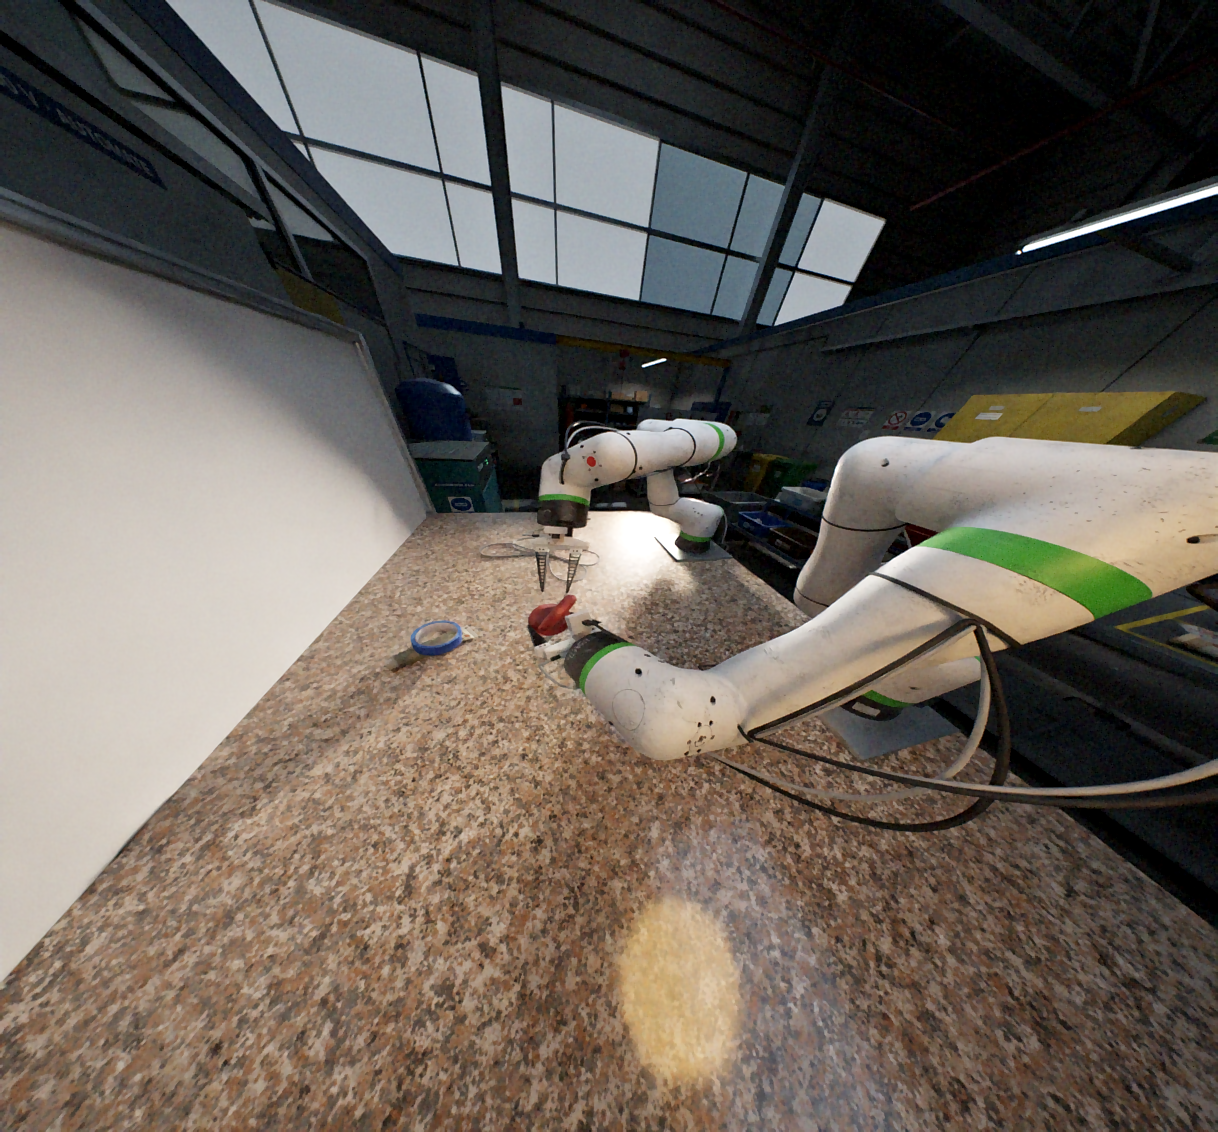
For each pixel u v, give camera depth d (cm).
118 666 33.9
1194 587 19.3
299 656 58.1
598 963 28.6
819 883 34.7
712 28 445.2
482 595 80.6
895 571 26.7
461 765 43.0
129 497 36.1
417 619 70.1
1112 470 19.9
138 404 37.7
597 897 32.4
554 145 489.8
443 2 392.0
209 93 106.2
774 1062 24.8
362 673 55.7
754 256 651.2
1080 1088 24.8
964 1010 27.7
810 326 417.3
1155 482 18.5
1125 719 125.6
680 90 481.2
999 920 33.1
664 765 45.1
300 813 36.9
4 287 28.7
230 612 46.3
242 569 48.7
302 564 60.8
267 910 29.9
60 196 42.6
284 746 43.5
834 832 39.2
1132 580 18.5
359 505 81.8
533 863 34.4
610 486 494.4
